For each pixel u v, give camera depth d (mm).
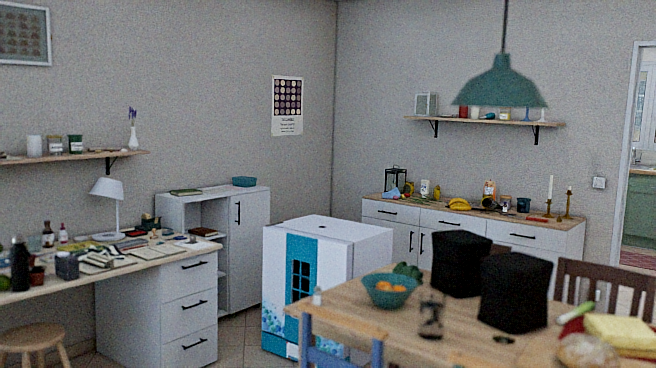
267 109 4603
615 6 3772
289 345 3516
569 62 3980
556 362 1920
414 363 2087
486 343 2101
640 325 2106
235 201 3986
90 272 2752
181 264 3174
